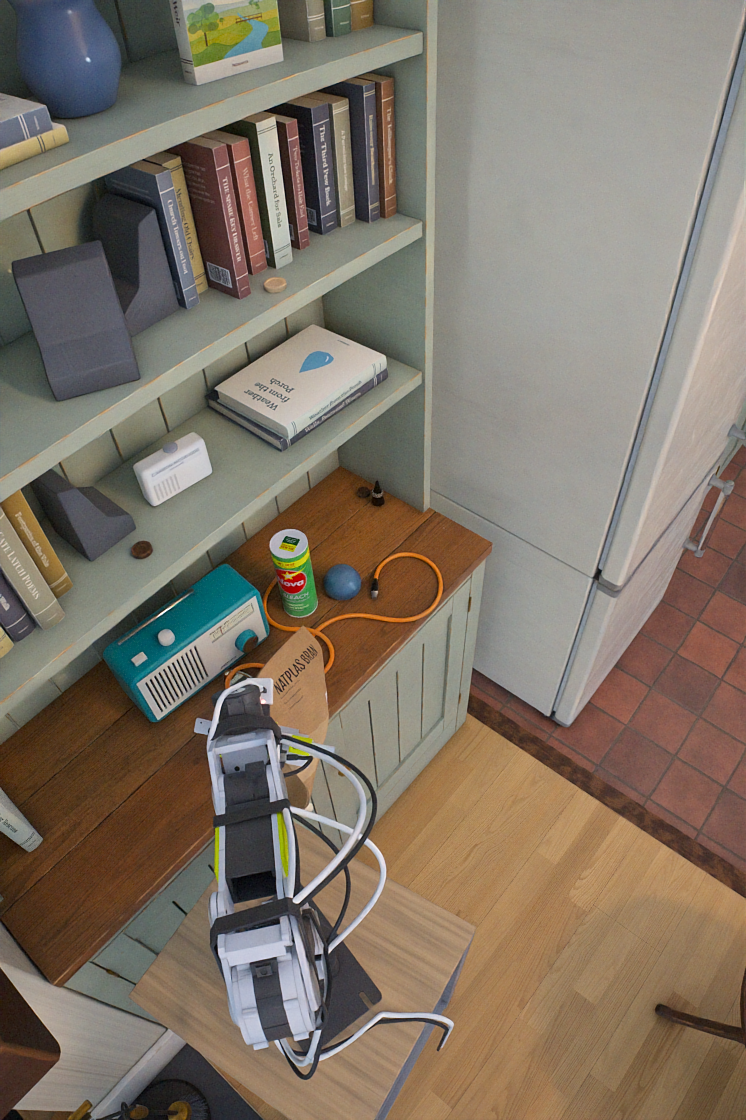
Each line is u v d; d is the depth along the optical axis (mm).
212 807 1150
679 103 864
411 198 1046
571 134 984
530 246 1152
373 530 1522
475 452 1568
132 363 803
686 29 803
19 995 788
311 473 1582
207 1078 1531
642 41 844
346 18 845
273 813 776
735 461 2772
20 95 749
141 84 758
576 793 1953
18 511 856
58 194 623
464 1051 1559
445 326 1392
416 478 1489
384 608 1394
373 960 988
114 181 843
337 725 1356
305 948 672
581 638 1734
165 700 1219
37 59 635
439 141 1132
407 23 866
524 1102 1486
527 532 1620
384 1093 878
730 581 2397
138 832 1124
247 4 722
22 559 855
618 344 1161
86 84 660
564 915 1746
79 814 1144
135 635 1185
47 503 975
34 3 604
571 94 946
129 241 829
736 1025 1558
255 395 1164
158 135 668
